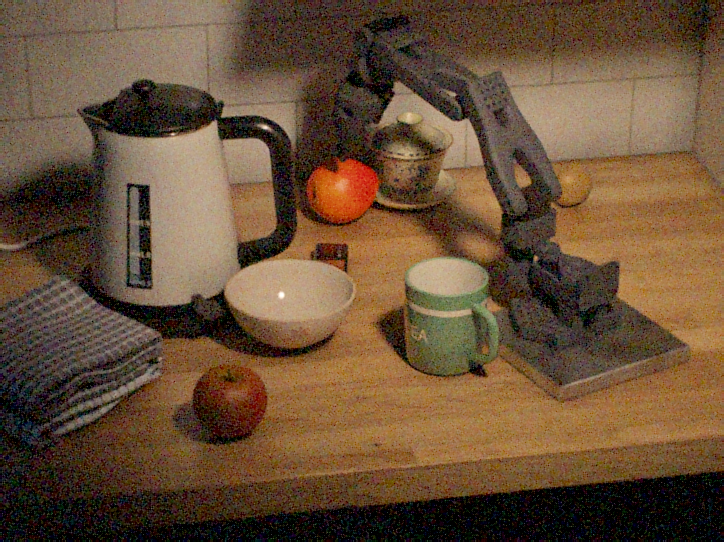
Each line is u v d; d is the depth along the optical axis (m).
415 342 1.952
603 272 1.952
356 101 2.106
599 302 1.966
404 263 2.170
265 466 1.820
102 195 2.003
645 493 2.267
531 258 2.025
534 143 2.005
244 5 2.243
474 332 1.943
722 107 2.316
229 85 2.285
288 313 2.042
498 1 2.294
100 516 1.789
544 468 1.849
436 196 2.298
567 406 1.912
